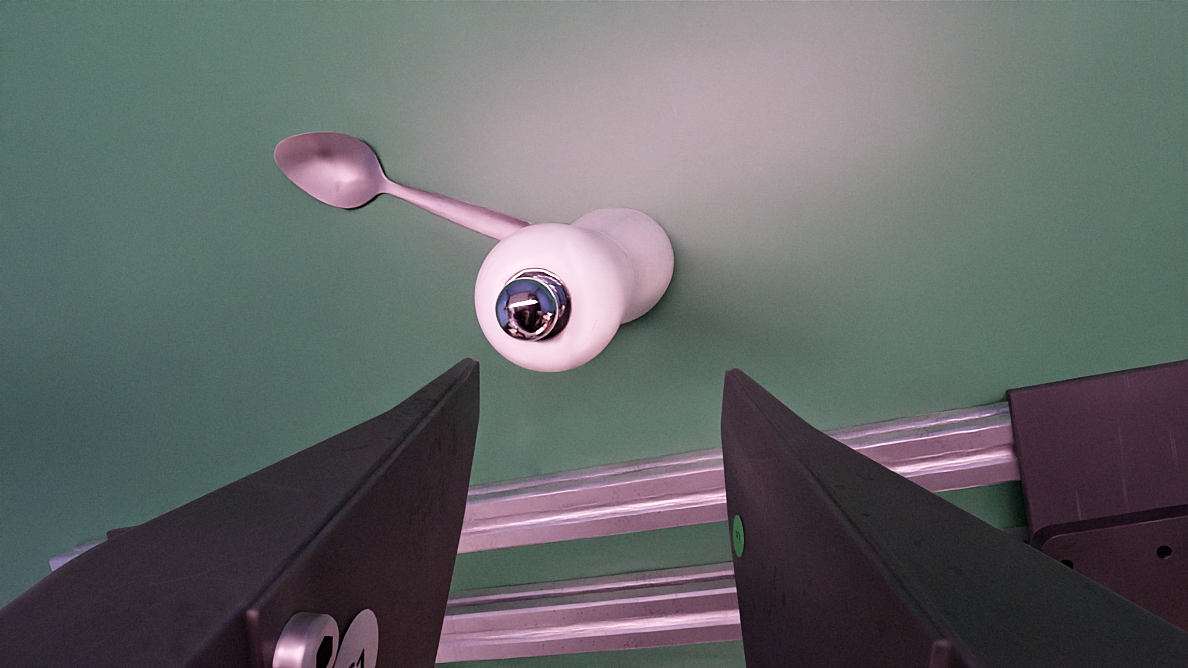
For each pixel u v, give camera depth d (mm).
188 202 407
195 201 405
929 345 322
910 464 308
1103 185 296
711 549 362
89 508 462
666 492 331
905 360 326
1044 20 292
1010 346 314
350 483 67
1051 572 55
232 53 385
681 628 340
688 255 342
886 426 322
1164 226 292
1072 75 292
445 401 93
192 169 403
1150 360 301
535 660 396
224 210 401
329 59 372
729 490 107
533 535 351
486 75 353
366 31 365
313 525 59
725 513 326
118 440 446
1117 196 295
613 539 374
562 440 372
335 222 385
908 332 324
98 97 411
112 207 420
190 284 415
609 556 376
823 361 335
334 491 65
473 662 407
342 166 376
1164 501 275
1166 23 281
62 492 466
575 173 350
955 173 309
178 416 431
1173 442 272
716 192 335
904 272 320
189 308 417
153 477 444
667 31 329
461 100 358
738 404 103
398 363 389
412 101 364
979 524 63
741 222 334
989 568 55
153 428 438
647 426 360
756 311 339
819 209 325
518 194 358
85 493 460
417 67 361
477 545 360
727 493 108
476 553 395
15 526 482
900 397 329
